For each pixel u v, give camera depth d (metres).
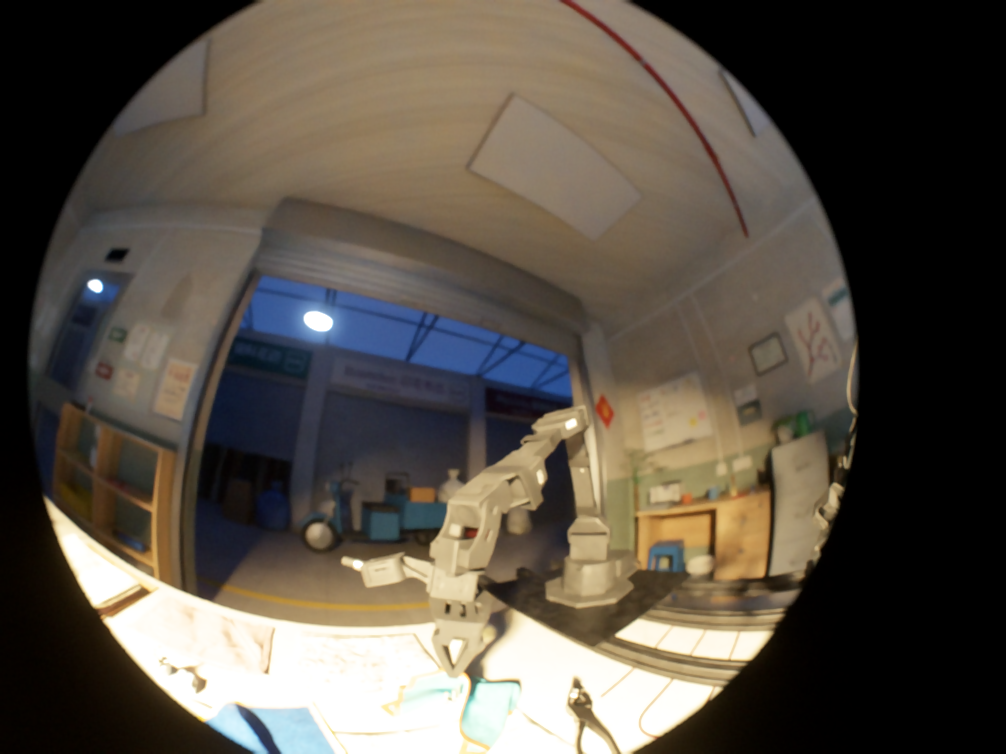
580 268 2.123
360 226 1.606
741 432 1.126
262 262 1.347
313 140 1.117
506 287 1.957
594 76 0.629
